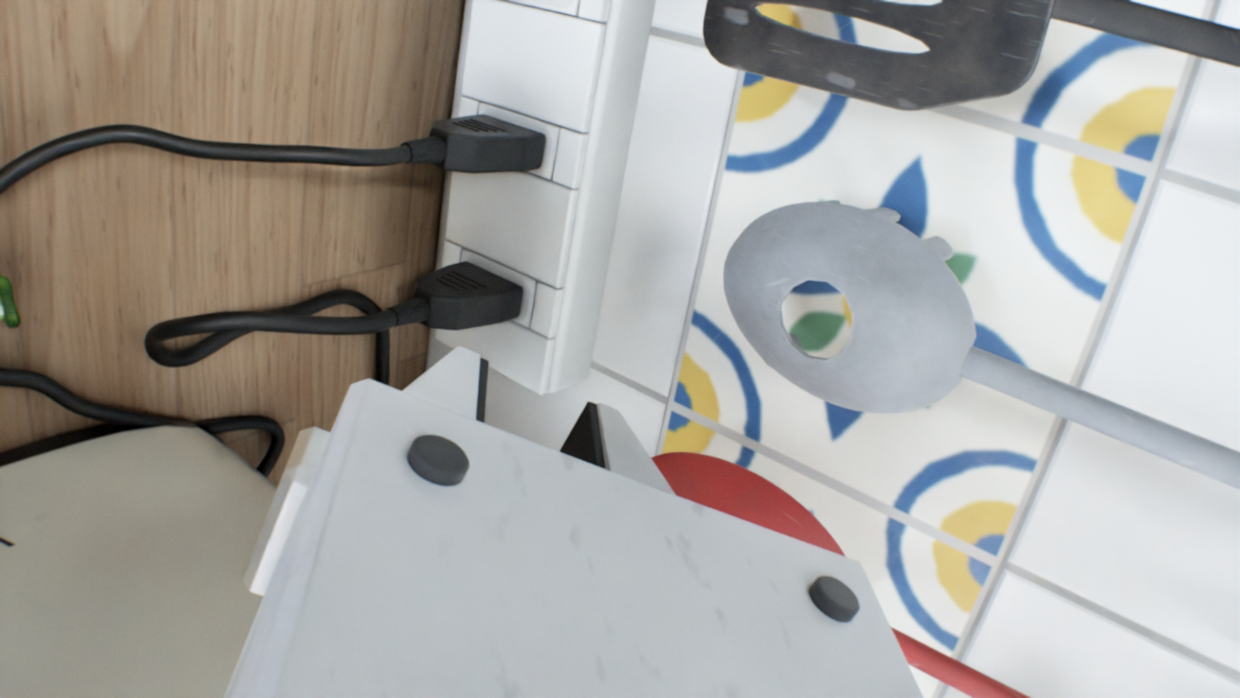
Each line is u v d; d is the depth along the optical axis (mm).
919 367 249
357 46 373
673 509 103
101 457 311
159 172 321
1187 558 281
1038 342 294
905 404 261
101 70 289
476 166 340
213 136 334
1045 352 294
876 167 314
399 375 474
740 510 304
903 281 248
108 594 252
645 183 375
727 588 94
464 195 395
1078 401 234
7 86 265
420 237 448
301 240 389
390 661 64
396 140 411
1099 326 283
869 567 353
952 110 294
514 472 94
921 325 246
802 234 265
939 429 323
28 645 228
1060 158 277
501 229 387
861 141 315
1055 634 314
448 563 76
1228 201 251
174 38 306
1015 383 242
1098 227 274
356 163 312
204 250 350
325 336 421
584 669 73
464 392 150
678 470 322
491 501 87
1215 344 262
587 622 79
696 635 84
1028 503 310
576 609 79
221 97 331
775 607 95
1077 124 271
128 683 226
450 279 376
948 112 294
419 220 443
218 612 257
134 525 282
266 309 387
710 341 373
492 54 367
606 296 402
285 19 340
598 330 409
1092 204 274
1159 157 259
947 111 295
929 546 335
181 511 295
